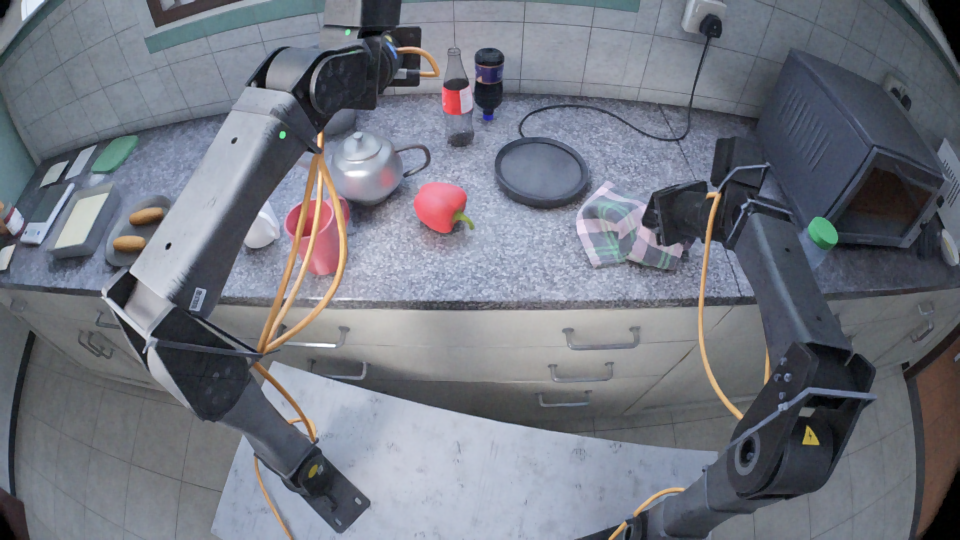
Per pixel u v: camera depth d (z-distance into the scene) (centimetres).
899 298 65.8
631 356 82.5
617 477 57.3
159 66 81.2
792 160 70.8
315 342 70.3
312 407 64.4
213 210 24.8
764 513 107.8
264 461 44.3
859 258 66.9
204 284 25.0
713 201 46.6
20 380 126.7
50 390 130.4
